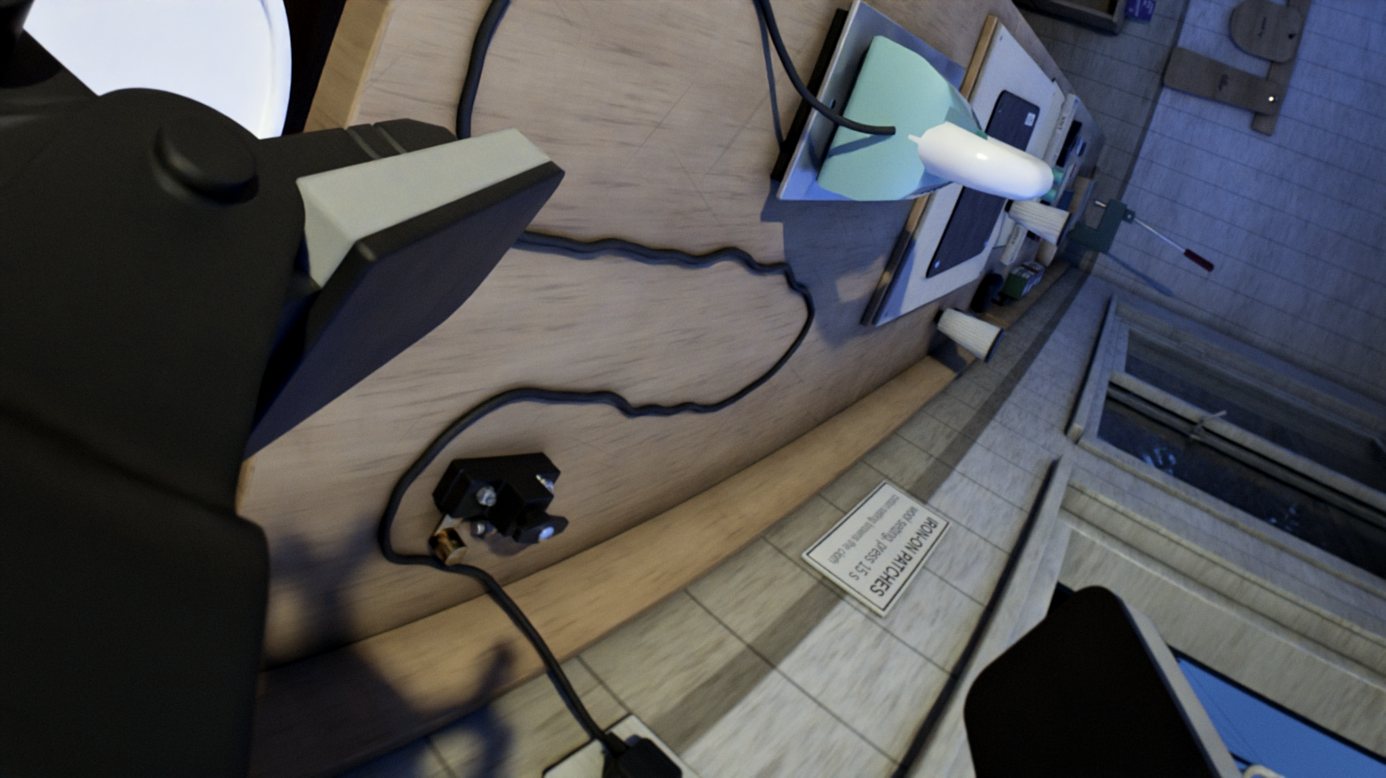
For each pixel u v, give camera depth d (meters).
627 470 0.494
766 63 0.447
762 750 0.347
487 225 0.055
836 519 0.654
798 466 0.713
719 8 0.395
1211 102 2.675
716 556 0.528
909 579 0.566
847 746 0.360
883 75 0.469
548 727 0.332
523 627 0.373
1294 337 2.186
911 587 0.560
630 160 0.378
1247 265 2.404
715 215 0.459
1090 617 0.051
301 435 0.274
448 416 0.337
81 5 0.110
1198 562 0.686
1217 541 0.710
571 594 0.439
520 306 0.351
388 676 0.319
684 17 0.375
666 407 0.495
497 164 0.059
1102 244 2.322
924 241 0.801
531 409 0.384
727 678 0.409
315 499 0.288
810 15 0.470
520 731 0.323
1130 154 2.872
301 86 0.358
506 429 0.374
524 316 0.355
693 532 0.553
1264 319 2.293
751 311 0.550
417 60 0.269
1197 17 2.793
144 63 0.120
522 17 0.299
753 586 0.521
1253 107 2.508
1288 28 2.466
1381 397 1.866
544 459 0.397
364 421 0.298
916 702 0.410
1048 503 0.729
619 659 0.405
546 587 0.438
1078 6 2.945
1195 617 0.634
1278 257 2.323
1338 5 2.361
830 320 0.703
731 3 0.402
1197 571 0.682
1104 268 2.820
